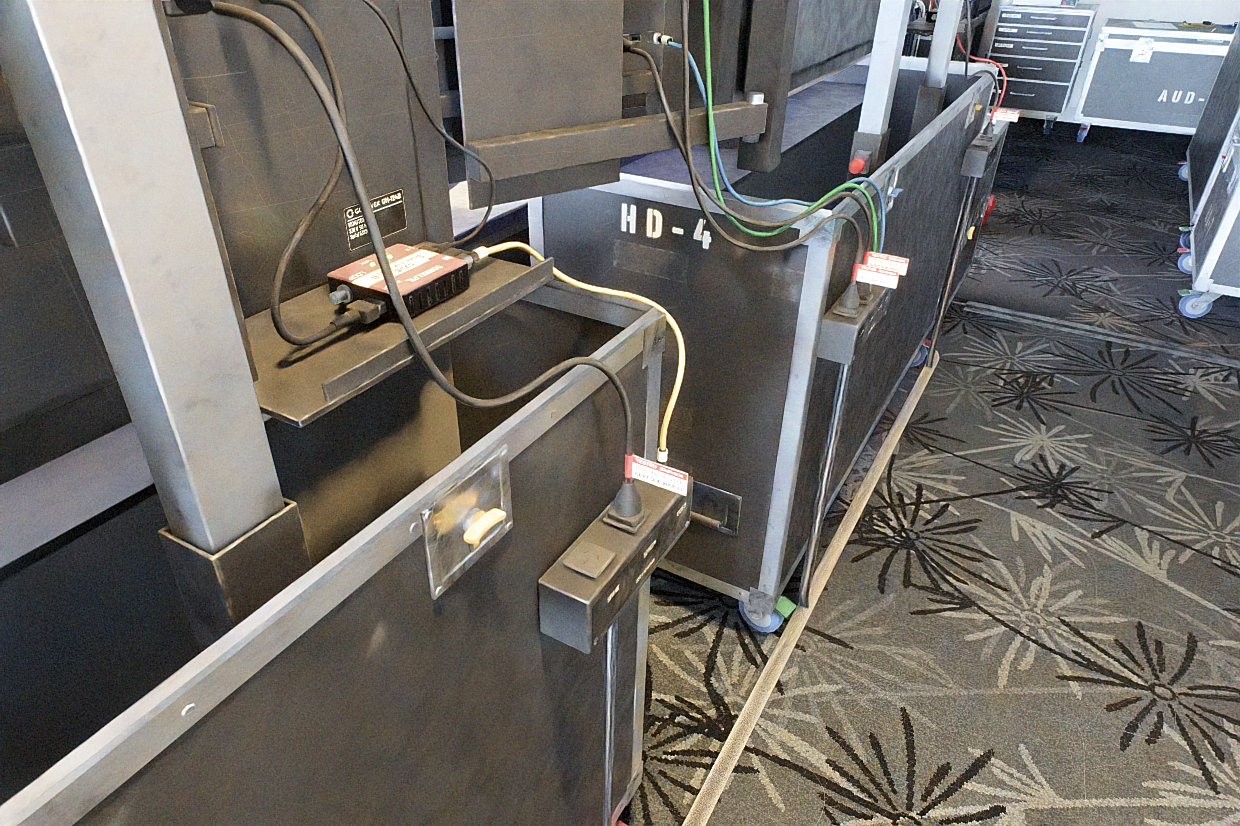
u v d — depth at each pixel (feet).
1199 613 5.883
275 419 2.675
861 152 5.022
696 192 3.561
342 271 2.140
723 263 4.227
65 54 1.170
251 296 2.135
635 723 3.830
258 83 1.989
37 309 1.697
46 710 2.269
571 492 2.557
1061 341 9.540
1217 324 10.007
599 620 2.540
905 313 6.790
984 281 11.042
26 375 1.714
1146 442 7.756
